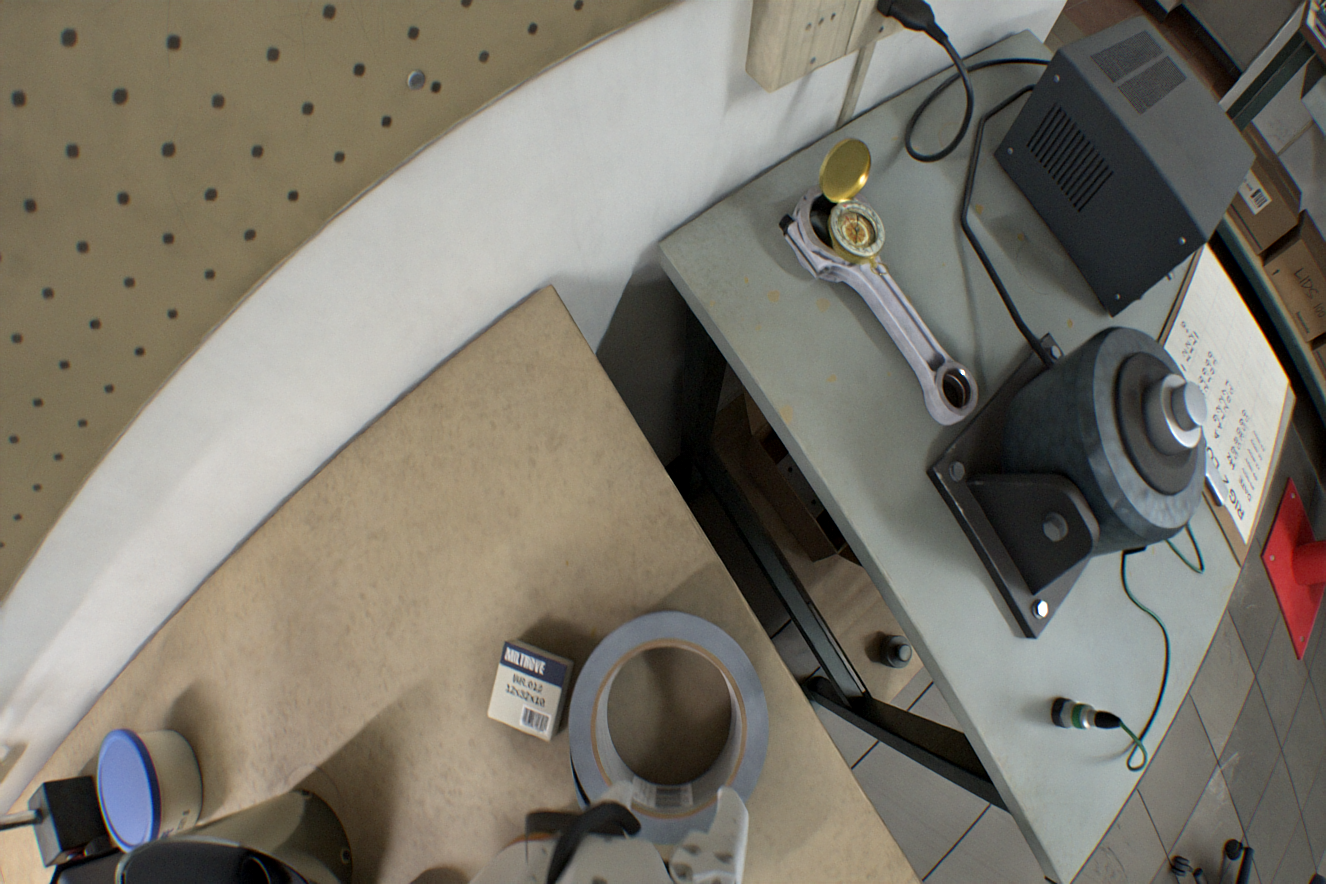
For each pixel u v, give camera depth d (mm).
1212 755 926
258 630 298
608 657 255
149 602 283
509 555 313
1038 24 566
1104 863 887
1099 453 238
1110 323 400
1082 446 248
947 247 418
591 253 392
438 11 159
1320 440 1173
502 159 267
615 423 335
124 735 221
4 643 174
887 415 377
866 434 373
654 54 275
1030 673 321
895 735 596
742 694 249
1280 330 1119
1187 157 291
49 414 130
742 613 303
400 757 279
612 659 254
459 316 343
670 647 298
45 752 259
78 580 212
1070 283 411
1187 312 400
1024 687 319
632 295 484
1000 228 426
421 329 325
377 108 172
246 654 293
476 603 305
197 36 103
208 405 230
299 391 280
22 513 137
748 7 285
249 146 143
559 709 277
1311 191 1013
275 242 179
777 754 280
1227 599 323
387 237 251
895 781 994
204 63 110
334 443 340
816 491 387
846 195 381
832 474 365
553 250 359
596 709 248
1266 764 886
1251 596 1041
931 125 460
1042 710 313
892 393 381
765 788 275
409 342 325
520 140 265
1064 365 281
